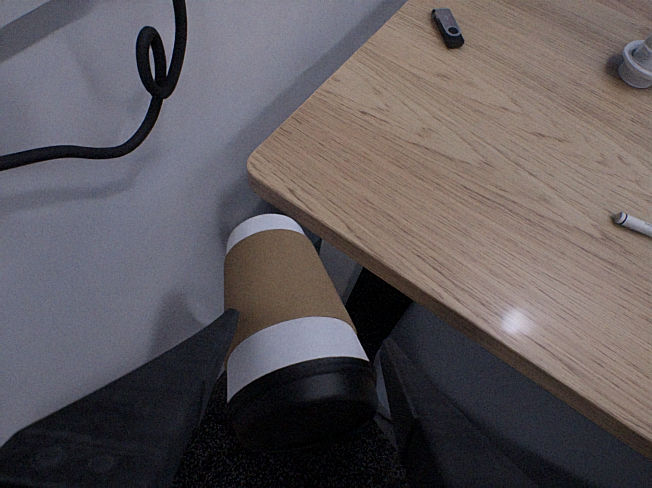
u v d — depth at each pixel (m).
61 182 0.279
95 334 0.425
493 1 0.513
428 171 0.390
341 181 0.376
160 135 0.334
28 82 0.223
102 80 0.260
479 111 0.430
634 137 0.433
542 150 0.414
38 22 0.211
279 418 0.162
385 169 0.386
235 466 0.916
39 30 0.213
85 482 0.080
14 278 0.293
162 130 0.333
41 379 0.391
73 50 0.234
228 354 0.180
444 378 0.588
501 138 0.416
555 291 0.347
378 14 0.570
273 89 0.444
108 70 0.260
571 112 0.441
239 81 0.384
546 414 0.589
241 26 0.342
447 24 0.469
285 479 0.913
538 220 0.377
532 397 0.597
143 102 0.299
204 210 0.469
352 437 0.962
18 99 0.224
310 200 0.364
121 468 0.084
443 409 0.132
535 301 0.341
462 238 0.361
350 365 0.164
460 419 0.128
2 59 0.207
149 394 0.108
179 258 0.484
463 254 0.354
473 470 0.106
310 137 0.395
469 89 0.443
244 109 0.418
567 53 0.482
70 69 0.239
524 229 0.371
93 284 0.373
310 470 0.925
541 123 0.430
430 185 0.383
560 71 0.468
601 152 0.420
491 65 0.462
